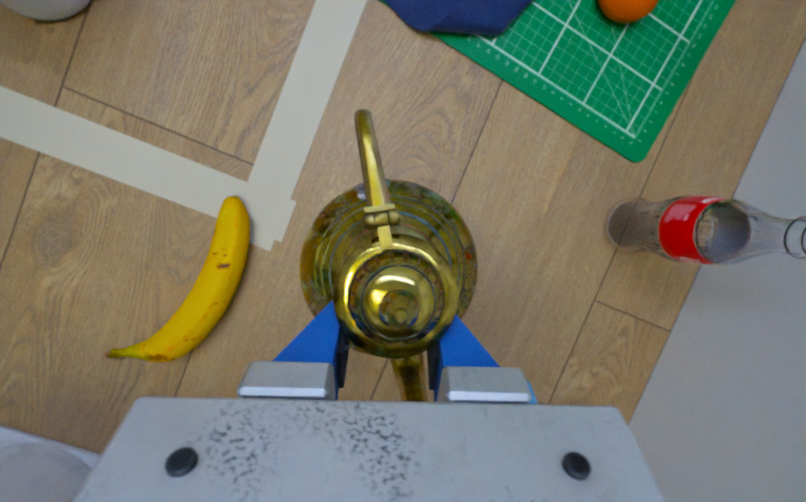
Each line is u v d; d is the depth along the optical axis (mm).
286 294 367
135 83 336
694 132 390
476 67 362
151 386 364
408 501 84
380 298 120
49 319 349
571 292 395
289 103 349
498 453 94
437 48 357
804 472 264
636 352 409
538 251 387
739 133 395
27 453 339
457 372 120
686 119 388
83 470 353
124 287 352
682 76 380
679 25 374
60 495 325
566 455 93
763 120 396
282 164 354
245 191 354
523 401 115
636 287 402
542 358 400
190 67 339
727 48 384
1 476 311
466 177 372
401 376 216
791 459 274
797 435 275
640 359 411
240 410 98
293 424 96
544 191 381
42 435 359
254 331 368
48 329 350
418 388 195
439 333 135
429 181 369
